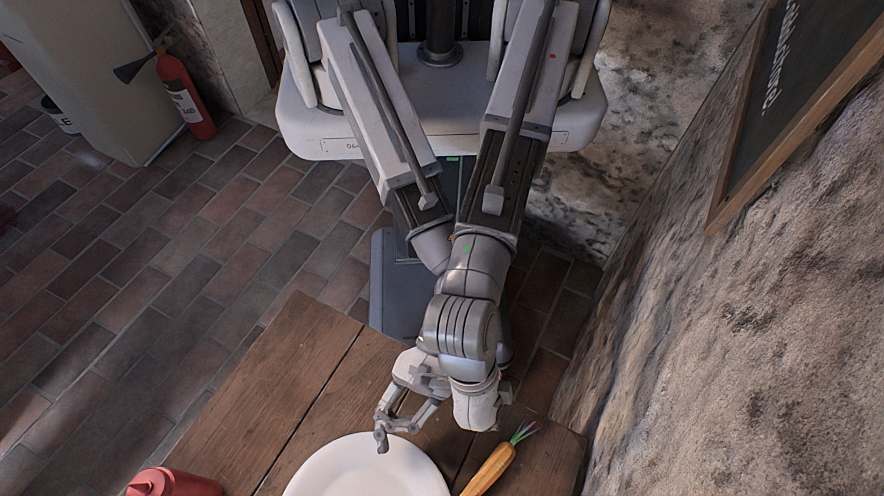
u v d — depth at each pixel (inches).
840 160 15.19
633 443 22.76
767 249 17.67
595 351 45.11
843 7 18.66
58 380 64.71
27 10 60.67
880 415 9.15
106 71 72.62
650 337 28.67
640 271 42.32
